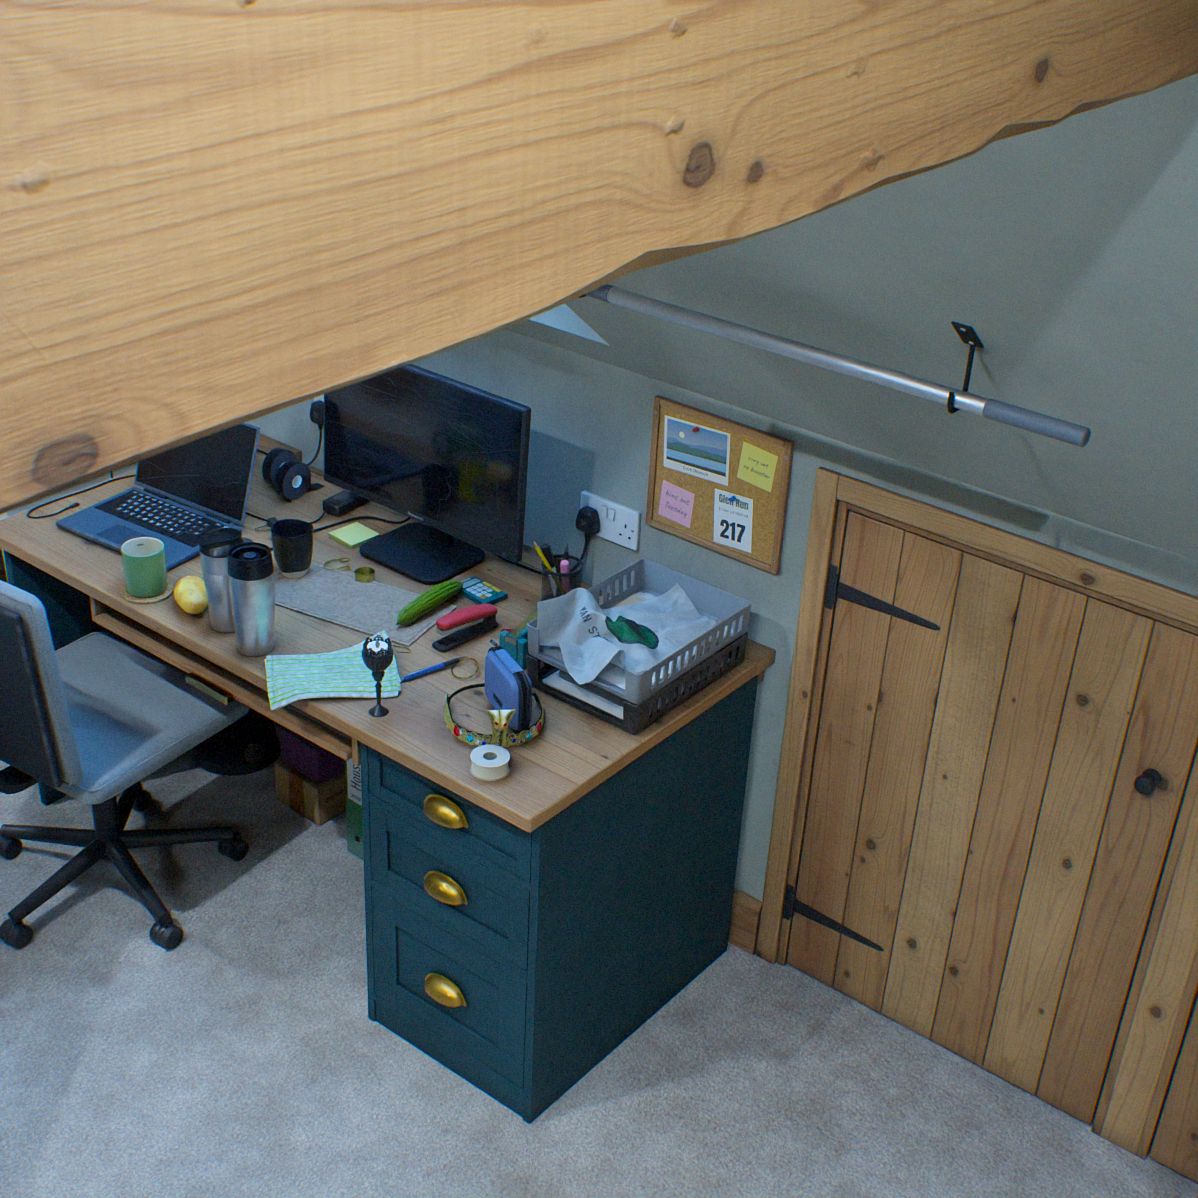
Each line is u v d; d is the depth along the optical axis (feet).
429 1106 10.201
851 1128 10.198
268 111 1.641
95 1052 10.465
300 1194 9.580
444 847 9.594
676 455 10.299
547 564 10.527
